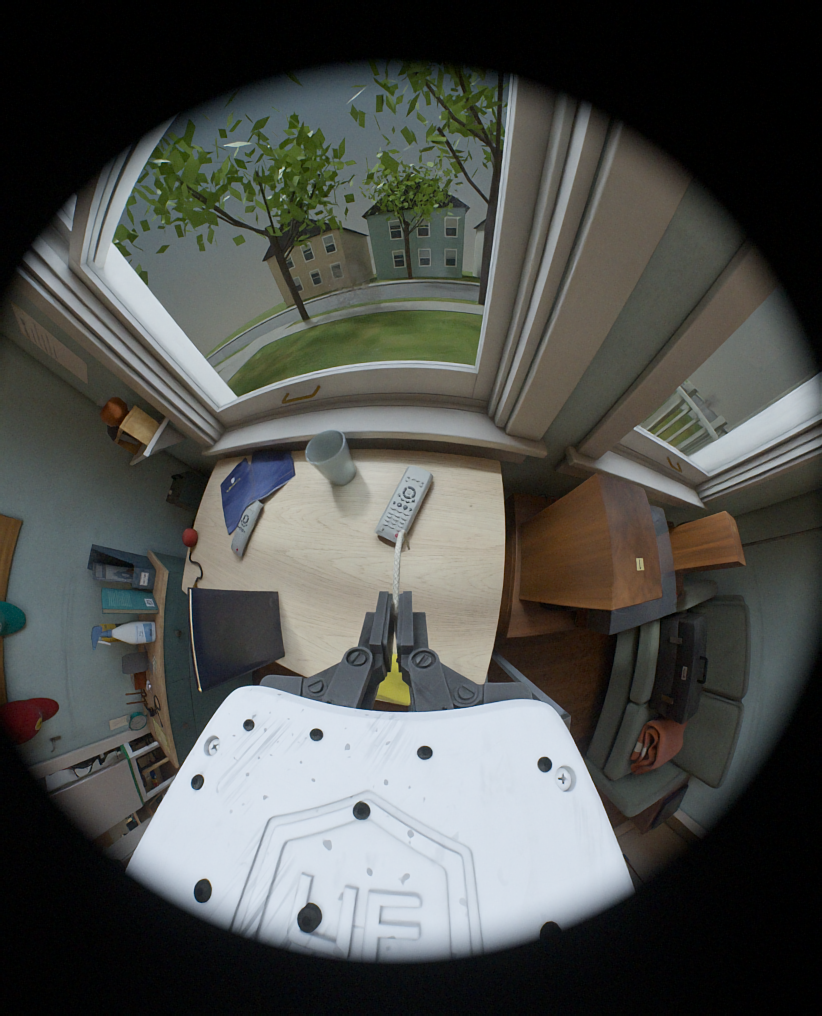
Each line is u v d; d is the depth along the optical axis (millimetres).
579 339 107
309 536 378
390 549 351
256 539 392
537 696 243
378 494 390
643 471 254
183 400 295
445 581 320
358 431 377
